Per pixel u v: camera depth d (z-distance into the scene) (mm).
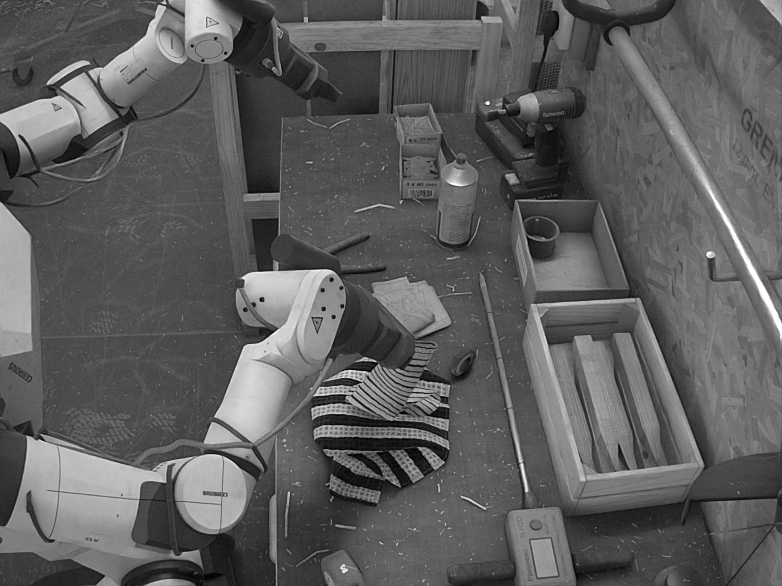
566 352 1369
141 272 2610
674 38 1213
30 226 2752
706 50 1108
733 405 1078
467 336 1400
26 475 694
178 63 1134
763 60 952
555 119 1505
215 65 1797
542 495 1185
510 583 1085
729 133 1060
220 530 776
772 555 959
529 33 1804
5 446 696
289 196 1644
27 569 1868
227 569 1721
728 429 1093
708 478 716
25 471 695
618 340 1316
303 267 968
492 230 1592
